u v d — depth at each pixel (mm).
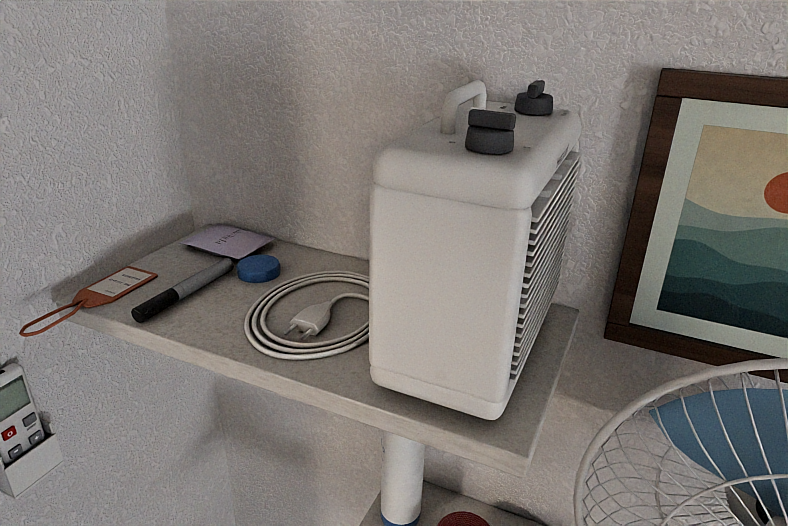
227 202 810
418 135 442
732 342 584
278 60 687
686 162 536
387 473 741
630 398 668
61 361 694
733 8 485
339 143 697
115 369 774
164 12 727
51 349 678
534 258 418
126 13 677
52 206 642
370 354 486
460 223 402
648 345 612
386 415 490
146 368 826
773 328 562
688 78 501
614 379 667
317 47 659
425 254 423
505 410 495
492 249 399
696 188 541
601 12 527
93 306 626
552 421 726
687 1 497
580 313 653
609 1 521
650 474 697
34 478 657
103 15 651
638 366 648
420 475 749
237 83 724
